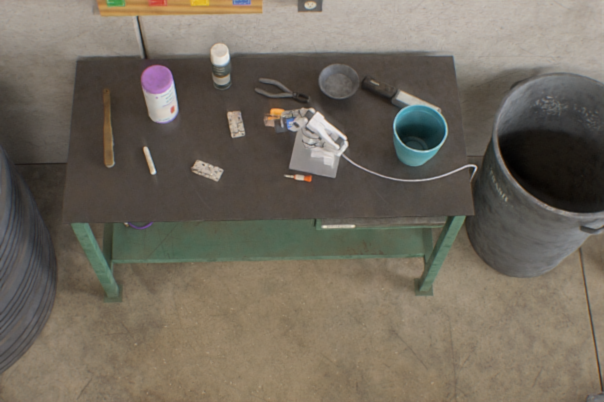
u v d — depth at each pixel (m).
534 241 3.372
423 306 3.739
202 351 3.631
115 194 2.954
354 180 2.999
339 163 3.025
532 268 3.662
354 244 3.613
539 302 3.758
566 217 3.064
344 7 3.002
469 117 3.717
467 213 2.958
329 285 3.768
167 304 3.713
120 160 3.008
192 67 3.174
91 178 2.976
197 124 3.075
